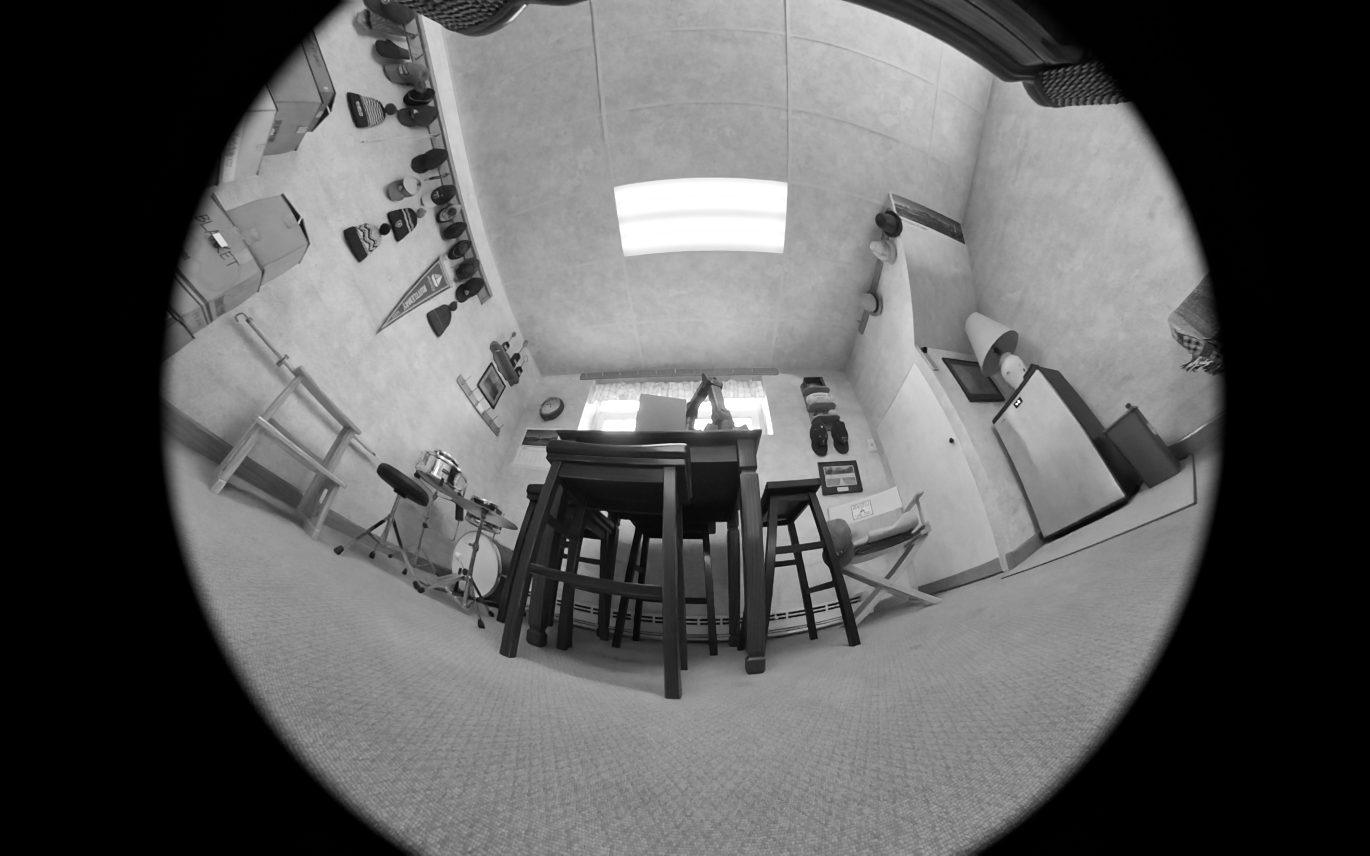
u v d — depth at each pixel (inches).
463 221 48.52
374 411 30.29
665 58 27.41
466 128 30.88
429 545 40.78
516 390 93.07
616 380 108.02
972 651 6.52
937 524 44.03
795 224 64.88
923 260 52.87
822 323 90.04
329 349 17.66
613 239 70.25
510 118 33.65
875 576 37.48
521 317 88.71
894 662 11.78
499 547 45.89
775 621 48.04
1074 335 17.78
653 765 4.29
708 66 29.45
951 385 47.64
